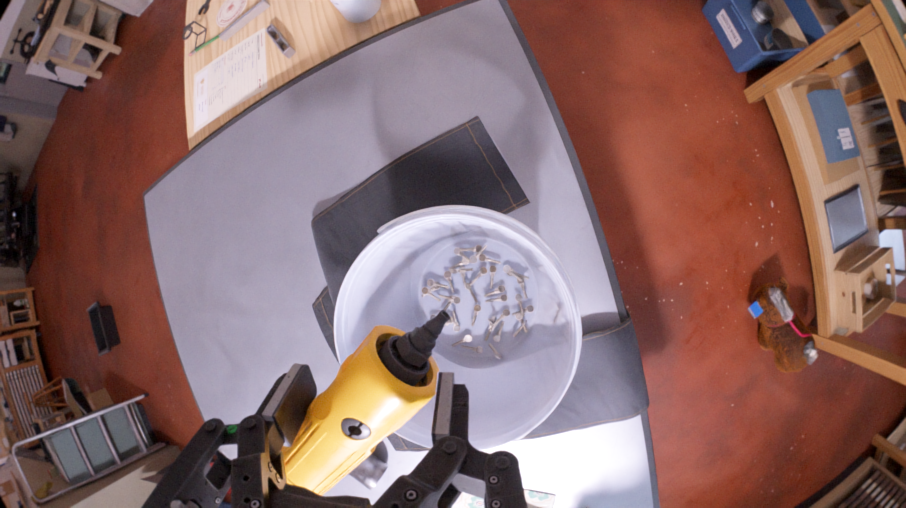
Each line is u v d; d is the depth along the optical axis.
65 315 2.109
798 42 0.860
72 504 0.771
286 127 0.459
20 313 2.107
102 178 1.806
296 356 0.476
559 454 0.416
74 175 1.945
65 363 2.220
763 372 1.125
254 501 0.079
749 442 1.141
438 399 0.132
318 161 0.452
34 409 1.882
